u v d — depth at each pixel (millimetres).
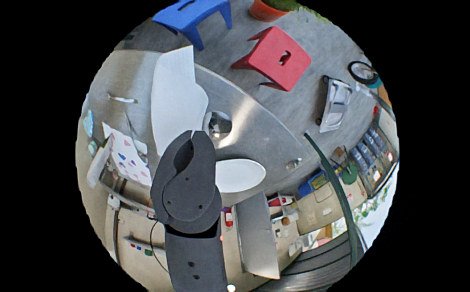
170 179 77
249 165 306
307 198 3362
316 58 446
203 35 342
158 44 259
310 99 832
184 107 155
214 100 163
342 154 1460
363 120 965
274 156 303
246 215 1862
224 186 392
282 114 984
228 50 488
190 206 67
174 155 92
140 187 1168
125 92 86
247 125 212
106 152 110
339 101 631
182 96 135
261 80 709
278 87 449
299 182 2677
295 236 2650
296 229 2963
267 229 1274
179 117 166
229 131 210
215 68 597
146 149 213
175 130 184
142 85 98
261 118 202
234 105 175
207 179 85
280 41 206
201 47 399
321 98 803
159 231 957
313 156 1702
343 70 403
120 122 127
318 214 2621
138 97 112
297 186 2946
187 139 115
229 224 1733
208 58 519
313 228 2480
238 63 409
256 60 292
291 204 3882
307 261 1219
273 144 263
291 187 2869
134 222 719
